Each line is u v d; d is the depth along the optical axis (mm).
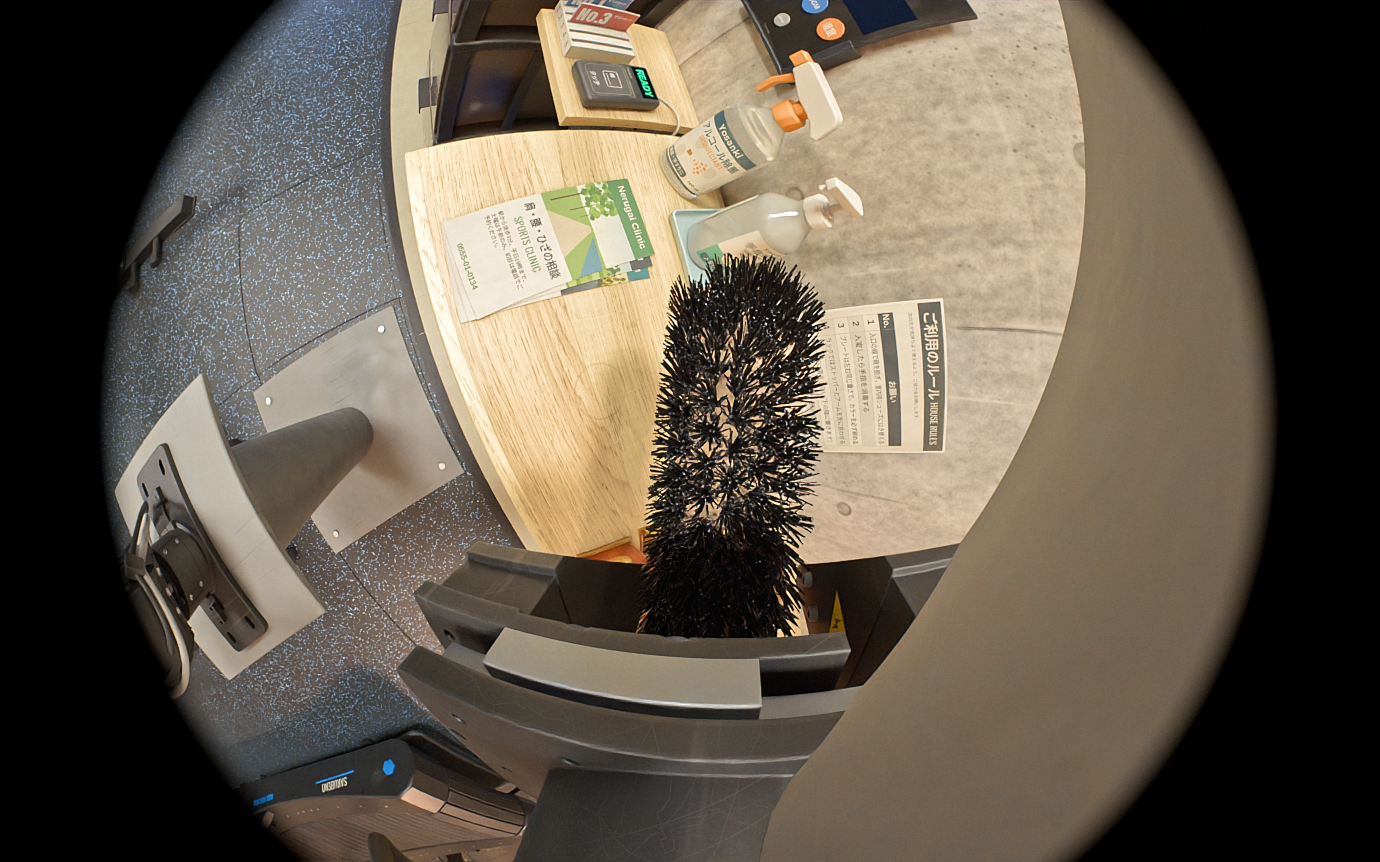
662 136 340
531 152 247
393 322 633
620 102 277
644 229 344
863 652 61
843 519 516
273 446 192
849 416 375
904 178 244
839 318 328
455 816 367
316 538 501
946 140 188
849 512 501
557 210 277
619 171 314
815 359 132
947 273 262
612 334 341
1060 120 80
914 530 414
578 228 295
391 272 610
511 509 920
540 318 289
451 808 379
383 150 477
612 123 305
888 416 347
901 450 356
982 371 272
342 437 413
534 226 266
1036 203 152
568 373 315
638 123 322
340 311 528
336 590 527
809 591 115
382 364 628
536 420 299
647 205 345
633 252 340
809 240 365
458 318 239
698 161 310
